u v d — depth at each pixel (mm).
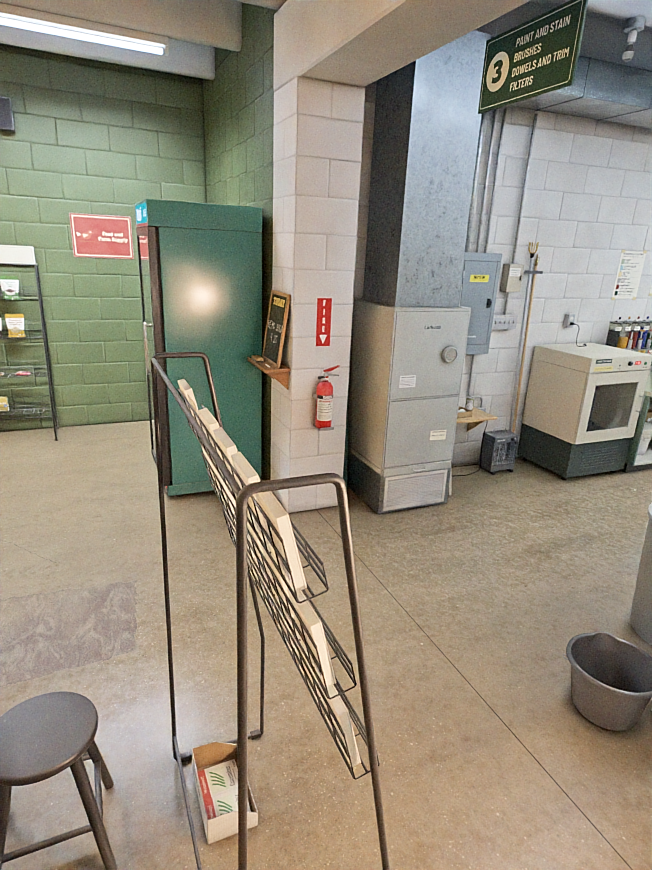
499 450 4629
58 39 4073
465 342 3711
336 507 3953
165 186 5054
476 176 3989
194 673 2387
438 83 3169
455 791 1926
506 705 2297
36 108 4521
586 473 4641
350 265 3439
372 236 3695
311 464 3781
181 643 2560
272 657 2497
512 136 4057
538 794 1933
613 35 3970
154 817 1799
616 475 4776
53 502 3847
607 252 4758
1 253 4708
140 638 2581
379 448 3769
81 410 5373
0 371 5000
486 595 3019
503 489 4385
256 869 1665
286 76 3128
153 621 2698
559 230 4487
